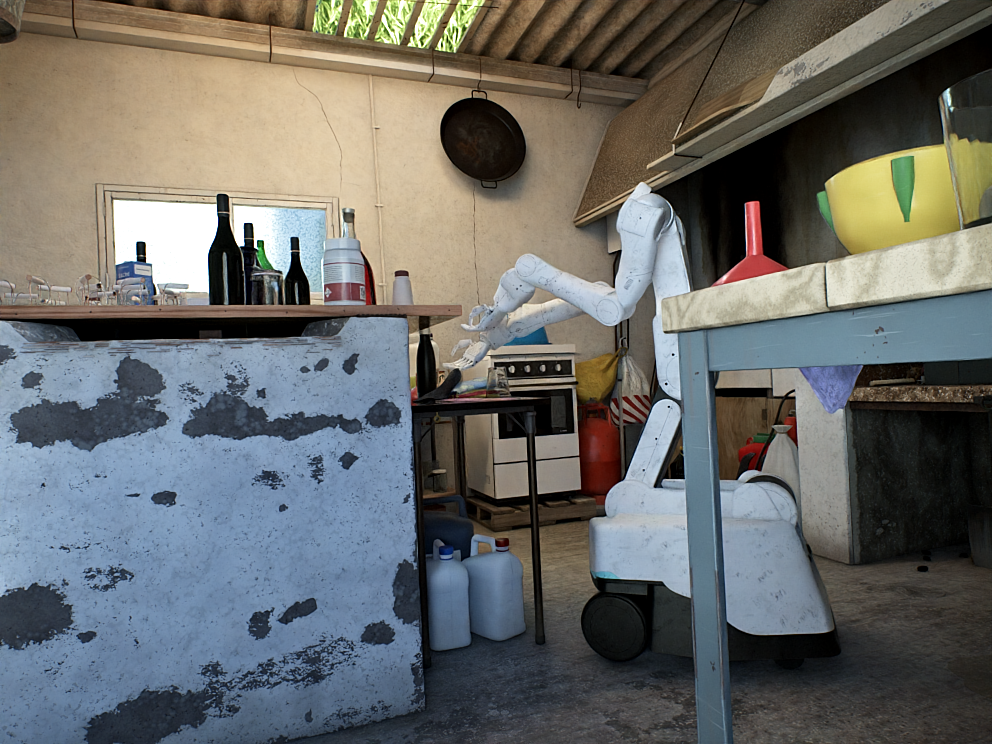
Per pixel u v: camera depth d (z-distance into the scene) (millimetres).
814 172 3492
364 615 1496
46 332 1348
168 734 1347
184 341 1384
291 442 1452
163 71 3336
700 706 625
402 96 3780
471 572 2002
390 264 3724
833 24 2445
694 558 625
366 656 1496
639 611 1727
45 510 1284
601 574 1733
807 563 1658
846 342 462
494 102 3885
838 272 456
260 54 3426
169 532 1360
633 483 1877
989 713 1419
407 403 1550
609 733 1409
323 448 1475
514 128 3934
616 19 3607
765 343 534
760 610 1619
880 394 2385
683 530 1688
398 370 1543
